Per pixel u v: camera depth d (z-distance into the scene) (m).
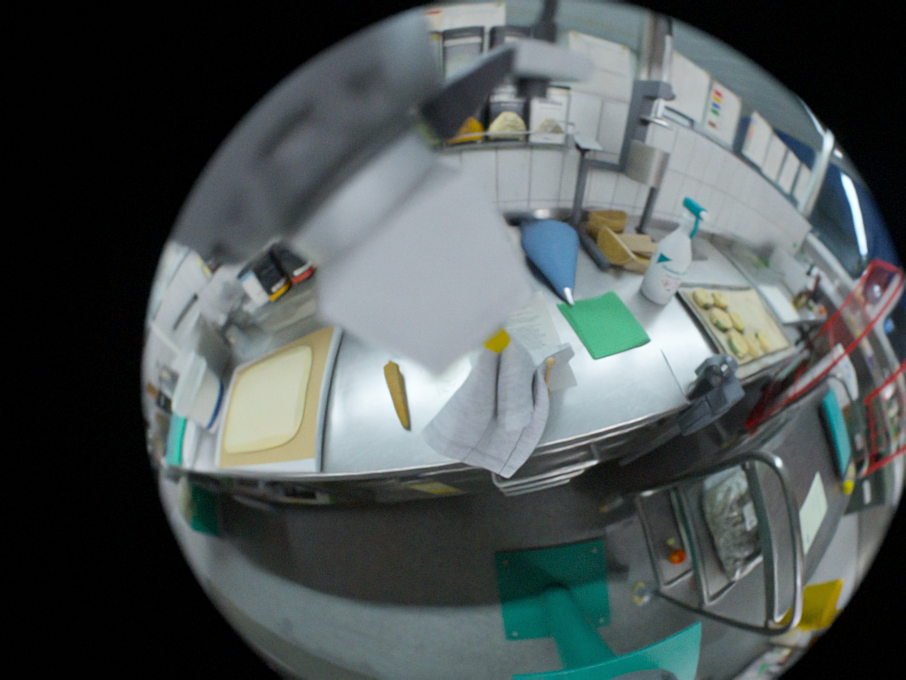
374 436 0.340
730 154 0.435
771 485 0.313
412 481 0.618
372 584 0.748
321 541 0.804
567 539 0.976
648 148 0.345
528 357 0.240
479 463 0.290
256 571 0.467
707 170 0.538
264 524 0.716
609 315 0.487
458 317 0.087
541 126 0.379
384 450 0.331
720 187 0.600
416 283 0.064
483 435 0.227
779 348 0.498
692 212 0.324
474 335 0.101
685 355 0.447
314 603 0.553
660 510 0.844
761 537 0.273
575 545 0.950
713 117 0.343
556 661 0.600
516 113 0.338
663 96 0.211
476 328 0.098
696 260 0.692
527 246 0.523
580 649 0.303
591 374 0.417
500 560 0.903
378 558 0.836
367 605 0.668
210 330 0.284
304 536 0.785
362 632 0.550
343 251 0.053
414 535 0.934
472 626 0.708
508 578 0.857
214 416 0.255
